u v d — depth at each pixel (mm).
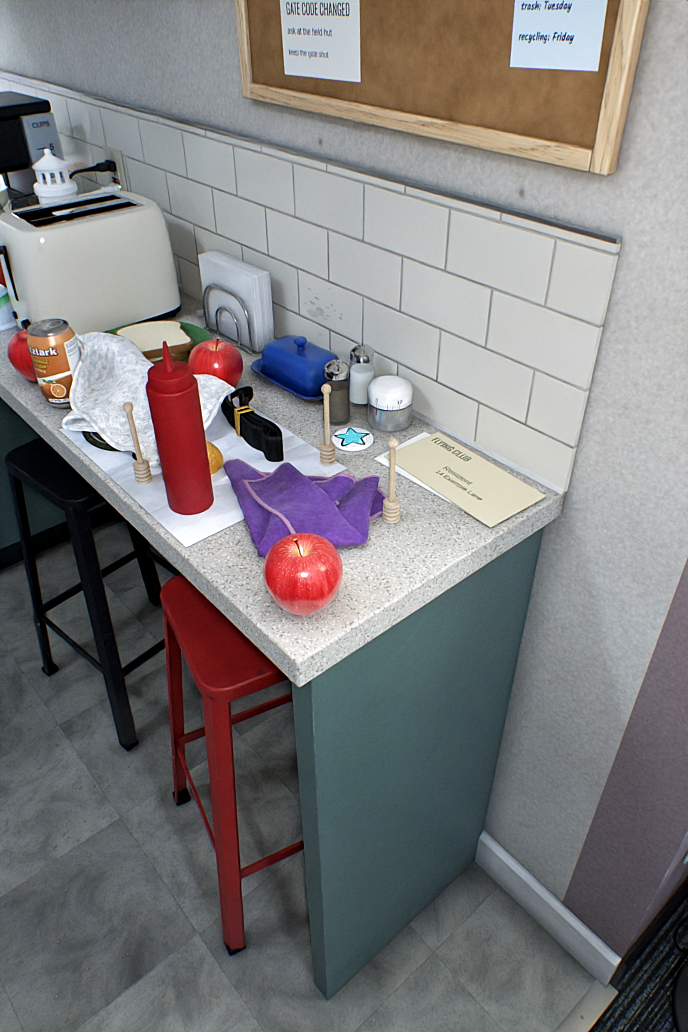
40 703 1789
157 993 1296
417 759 1050
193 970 1324
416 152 883
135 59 1263
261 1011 1273
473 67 767
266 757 1668
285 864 1475
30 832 1531
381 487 924
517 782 1268
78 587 1807
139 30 1219
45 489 1390
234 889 1251
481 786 1292
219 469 956
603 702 1023
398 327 1019
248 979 1312
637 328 757
